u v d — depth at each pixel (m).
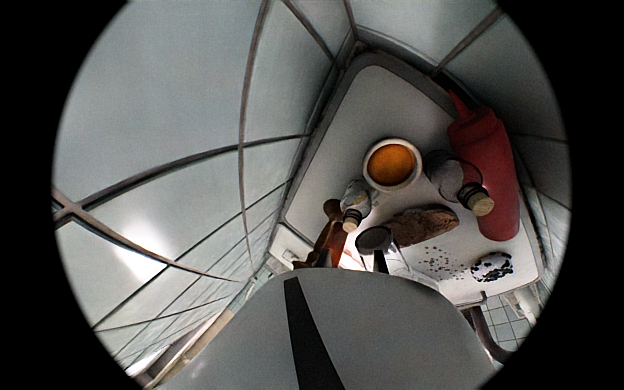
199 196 0.077
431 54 0.055
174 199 0.057
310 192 0.243
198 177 0.068
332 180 0.204
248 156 0.102
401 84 0.096
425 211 0.134
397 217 0.160
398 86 0.099
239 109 0.065
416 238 0.153
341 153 0.174
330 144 0.175
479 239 0.108
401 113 0.112
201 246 0.108
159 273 0.063
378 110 0.123
